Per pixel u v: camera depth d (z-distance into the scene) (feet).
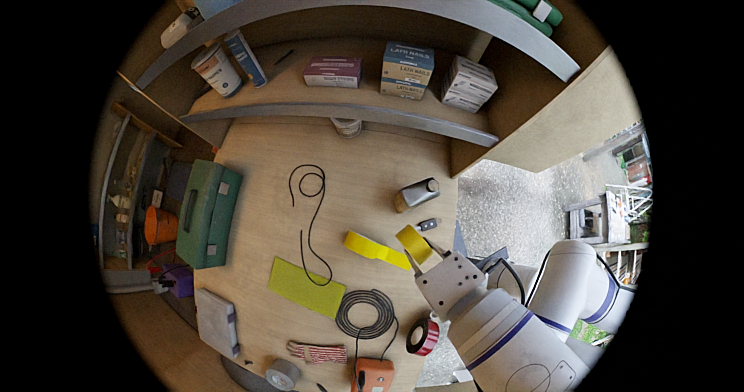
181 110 1.271
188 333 1.856
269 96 1.367
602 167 5.368
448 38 1.390
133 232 1.770
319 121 2.348
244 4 0.340
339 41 1.569
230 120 2.346
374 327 1.732
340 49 1.522
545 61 0.389
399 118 1.237
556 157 2.204
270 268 1.892
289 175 2.164
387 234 2.009
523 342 0.252
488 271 0.644
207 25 0.362
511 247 4.399
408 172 2.178
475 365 0.311
